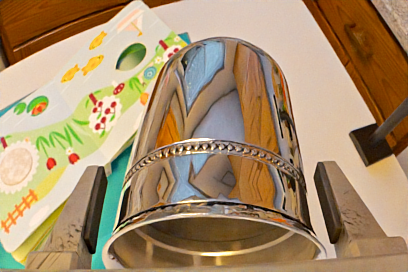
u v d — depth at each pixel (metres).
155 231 0.125
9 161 0.286
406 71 0.777
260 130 0.100
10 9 0.411
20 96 0.352
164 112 0.095
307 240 0.125
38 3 0.469
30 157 0.308
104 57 0.388
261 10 0.594
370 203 0.561
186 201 0.078
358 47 0.824
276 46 0.581
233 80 0.103
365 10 0.801
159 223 0.129
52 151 0.331
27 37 0.517
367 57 0.861
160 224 0.130
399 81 0.806
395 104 0.845
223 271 0.061
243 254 0.144
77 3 0.564
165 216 0.074
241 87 0.103
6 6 0.394
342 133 0.580
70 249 0.072
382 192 0.578
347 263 0.070
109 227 0.382
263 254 0.143
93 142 0.371
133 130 0.391
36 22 0.507
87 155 0.361
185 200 0.079
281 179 0.097
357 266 0.070
